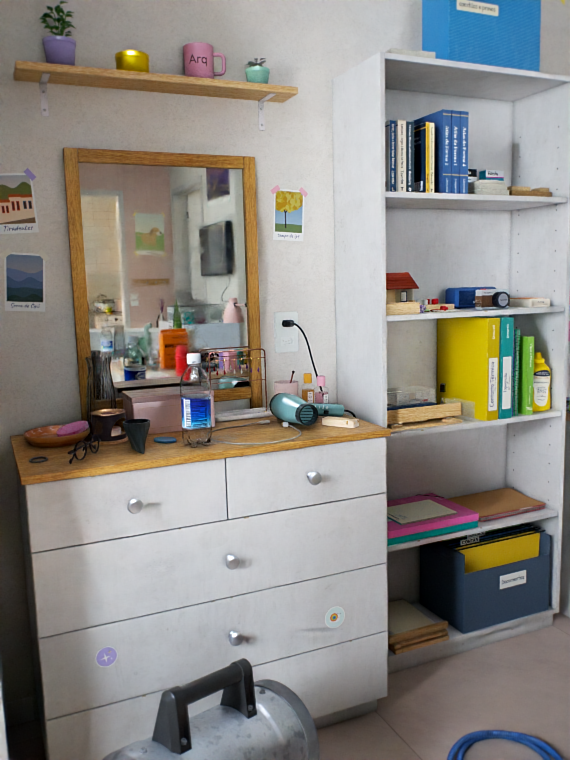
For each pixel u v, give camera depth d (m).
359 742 1.819
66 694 1.530
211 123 1.955
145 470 1.542
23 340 1.822
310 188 2.103
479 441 2.464
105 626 1.548
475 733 1.796
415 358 2.309
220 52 1.941
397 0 2.145
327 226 2.141
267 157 2.035
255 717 1.414
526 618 2.306
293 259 2.108
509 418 2.175
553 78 2.080
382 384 1.963
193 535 1.608
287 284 2.110
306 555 1.738
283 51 2.016
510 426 2.489
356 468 1.767
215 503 1.620
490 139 2.326
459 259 2.334
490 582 2.231
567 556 2.417
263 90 1.894
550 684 2.052
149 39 1.859
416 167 2.022
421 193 1.944
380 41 2.139
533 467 2.400
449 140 2.003
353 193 2.020
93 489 1.500
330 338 2.193
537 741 1.760
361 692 1.860
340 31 2.081
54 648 1.507
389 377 2.277
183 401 1.628
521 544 2.317
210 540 1.627
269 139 2.031
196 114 1.935
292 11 2.012
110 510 1.521
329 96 2.092
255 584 1.689
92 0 1.789
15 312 1.805
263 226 2.056
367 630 1.843
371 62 1.875
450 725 1.877
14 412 1.834
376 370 1.985
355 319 2.071
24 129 1.761
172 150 1.920
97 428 1.699
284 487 1.689
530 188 2.158
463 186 2.042
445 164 2.007
